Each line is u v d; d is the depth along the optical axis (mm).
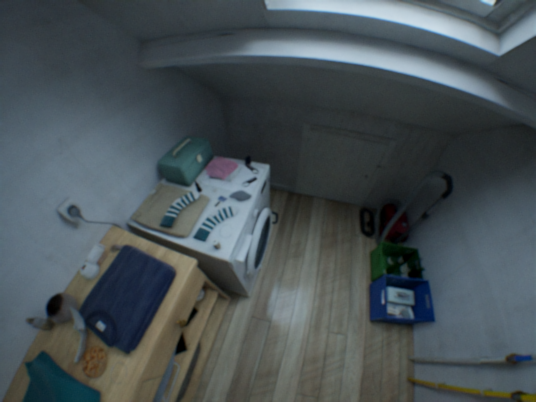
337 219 1783
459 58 405
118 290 479
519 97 371
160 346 464
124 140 705
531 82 322
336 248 1567
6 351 238
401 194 1639
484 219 747
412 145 1259
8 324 269
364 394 809
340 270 1426
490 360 420
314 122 1378
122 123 674
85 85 476
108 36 488
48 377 251
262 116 1461
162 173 896
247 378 910
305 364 969
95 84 511
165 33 578
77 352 355
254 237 940
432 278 1056
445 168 1161
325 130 1387
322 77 823
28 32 251
